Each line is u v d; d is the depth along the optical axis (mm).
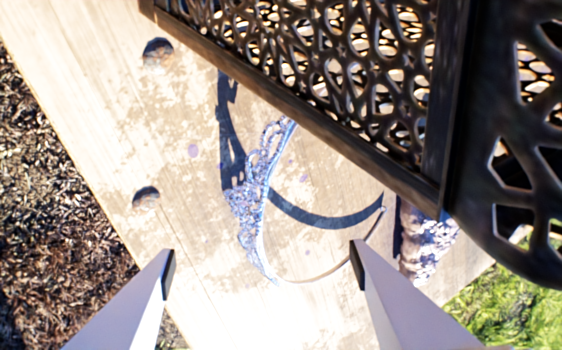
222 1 196
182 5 247
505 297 2083
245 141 327
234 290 379
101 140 278
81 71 257
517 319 2211
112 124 277
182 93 291
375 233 436
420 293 214
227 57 203
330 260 421
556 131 107
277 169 350
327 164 373
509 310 2189
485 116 121
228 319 389
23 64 241
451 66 123
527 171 116
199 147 312
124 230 309
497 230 138
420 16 127
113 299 219
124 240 315
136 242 317
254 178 344
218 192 333
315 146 359
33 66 244
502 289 2038
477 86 120
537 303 2307
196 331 377
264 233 370
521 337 2341
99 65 260
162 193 312
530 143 113
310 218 387
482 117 121
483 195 128
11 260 929
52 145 892
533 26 103
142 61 271
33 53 241
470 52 119
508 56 110
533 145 112
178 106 293
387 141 151
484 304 2041
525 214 142
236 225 353
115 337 191
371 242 439
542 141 110
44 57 245
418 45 130
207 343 388
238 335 402
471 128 126
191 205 327
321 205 388
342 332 475
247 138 327
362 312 477
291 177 360
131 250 321
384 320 204
